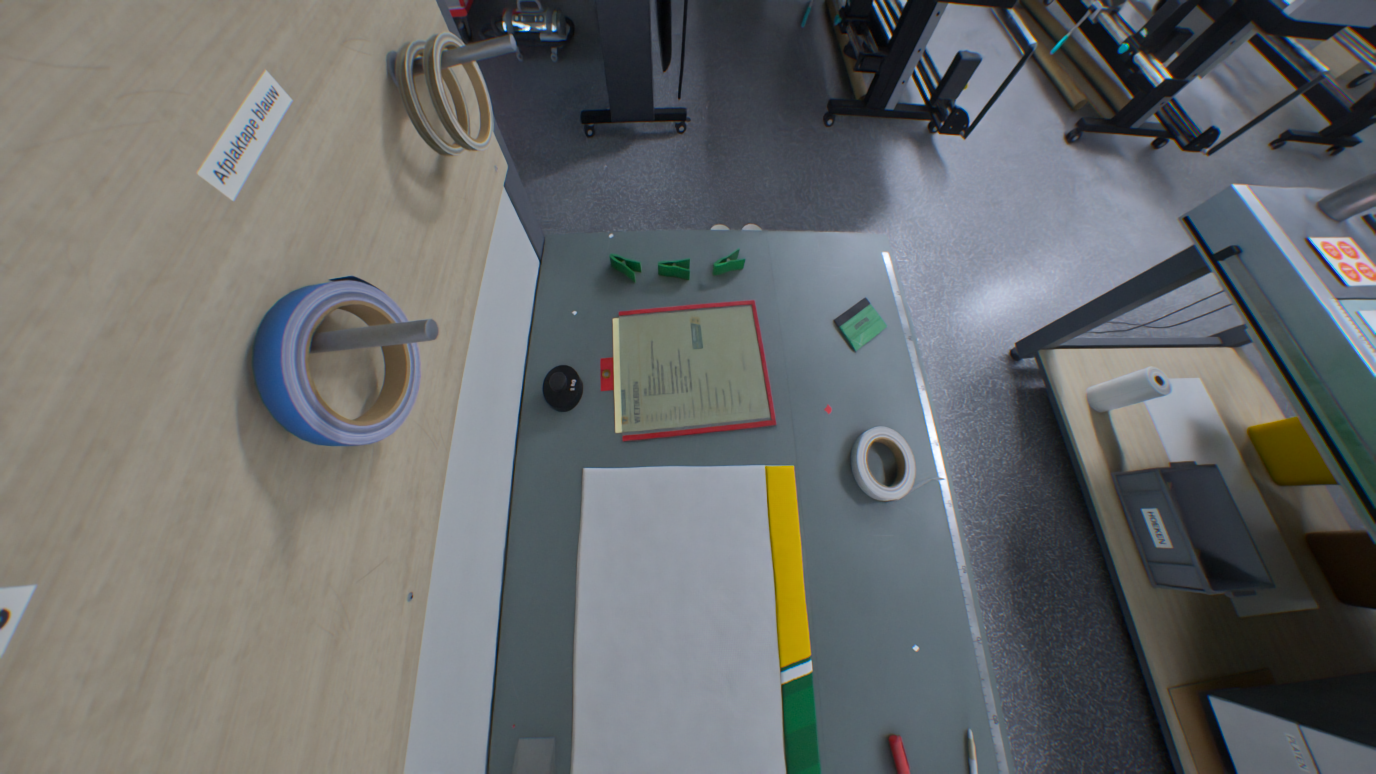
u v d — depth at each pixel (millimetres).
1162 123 2086
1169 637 1087
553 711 483
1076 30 2734
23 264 111
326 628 229
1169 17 1633
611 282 728
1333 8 1275
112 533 132
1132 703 1147
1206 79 2541
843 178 2028
